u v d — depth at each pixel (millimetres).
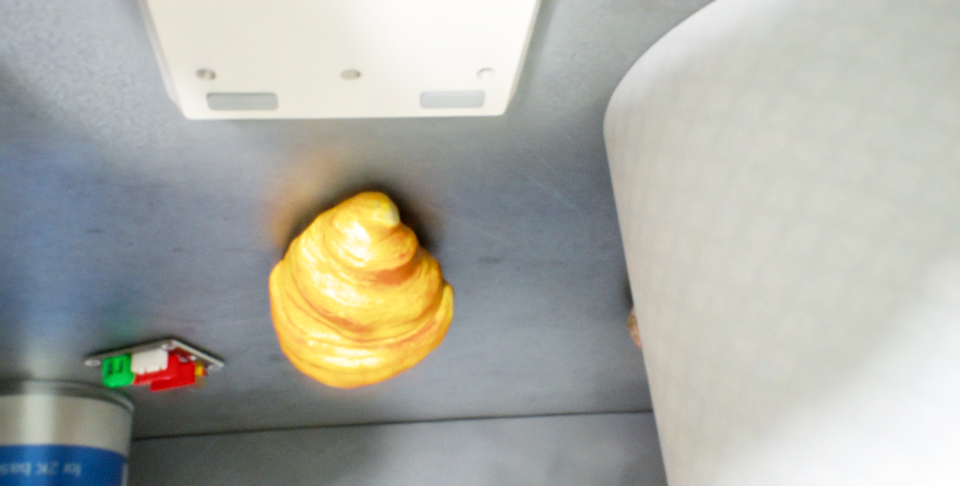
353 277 300
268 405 510
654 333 235
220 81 217
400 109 234
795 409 192
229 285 356
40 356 404
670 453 228
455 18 206
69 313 365
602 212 331
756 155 211
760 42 218
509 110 263
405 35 209
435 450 571
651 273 236
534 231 339
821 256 196
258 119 255
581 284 393
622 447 596
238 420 531
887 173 196
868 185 196
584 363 500
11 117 245
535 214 327
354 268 294
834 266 194
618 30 235
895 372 183
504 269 369
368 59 215
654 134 237
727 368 206
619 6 226
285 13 199
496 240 343
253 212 304
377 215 284
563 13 227
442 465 568
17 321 367
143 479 531
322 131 264
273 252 333
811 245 198
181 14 197
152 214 299
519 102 260
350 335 323
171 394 473
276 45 208
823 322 192
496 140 278
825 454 186
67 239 309
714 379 209
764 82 214
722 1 227
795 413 192
